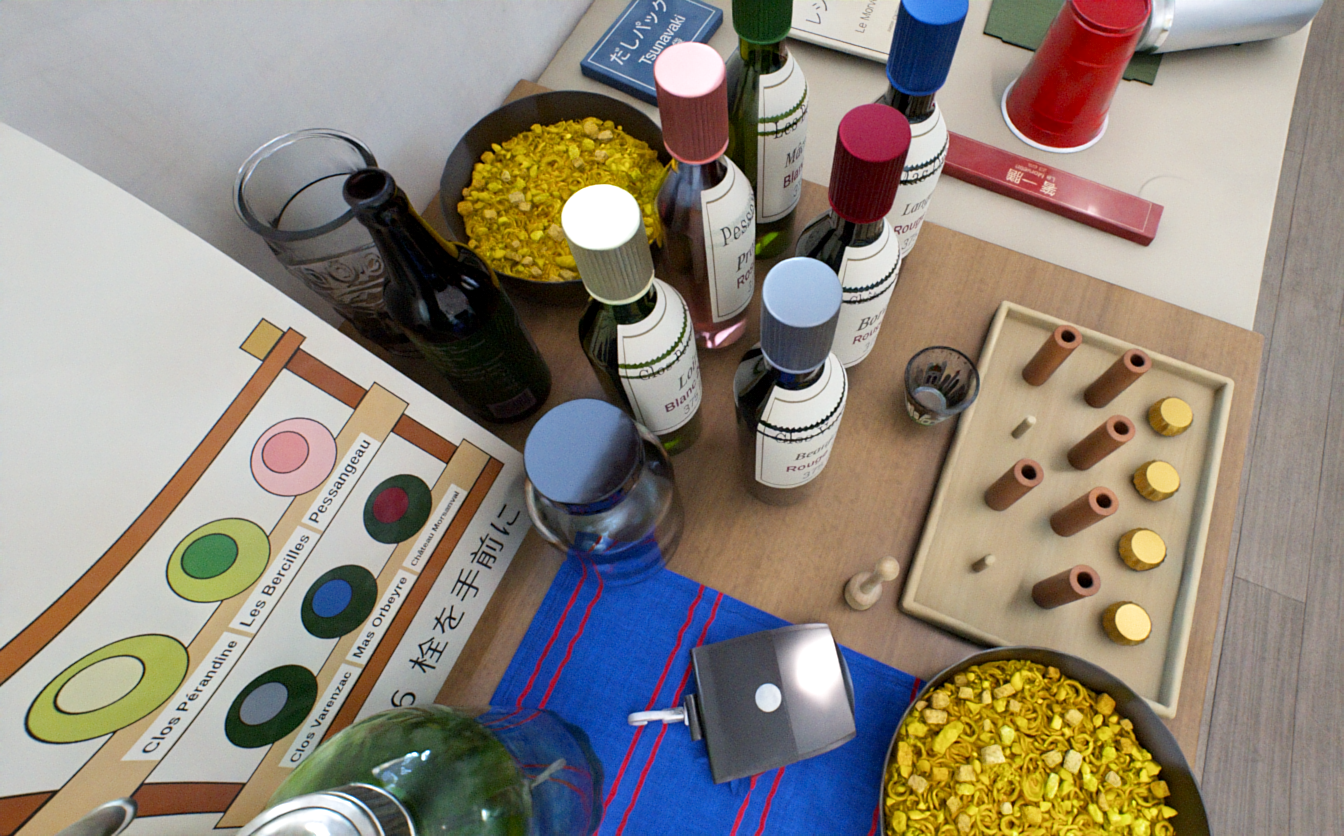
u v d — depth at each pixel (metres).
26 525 0.288
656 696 0.458
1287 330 1.493
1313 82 1.755
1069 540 0.500
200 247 0.313
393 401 0.390
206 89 0.406
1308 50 1.794
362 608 0.391
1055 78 0.612
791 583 0.488
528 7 0.639
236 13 0.407
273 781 0.367
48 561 0.293
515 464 0.459
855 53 0.682
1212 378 0.537
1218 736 1.196
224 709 0.345
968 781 0.412
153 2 0.374
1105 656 0.471
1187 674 0.473
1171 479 0.500
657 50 0.677
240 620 0.344
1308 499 1.356
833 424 0.385
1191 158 0.663
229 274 0.323
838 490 0.514
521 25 0.638
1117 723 0.428
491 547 0.453
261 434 0.341
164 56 0.384
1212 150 0.667
